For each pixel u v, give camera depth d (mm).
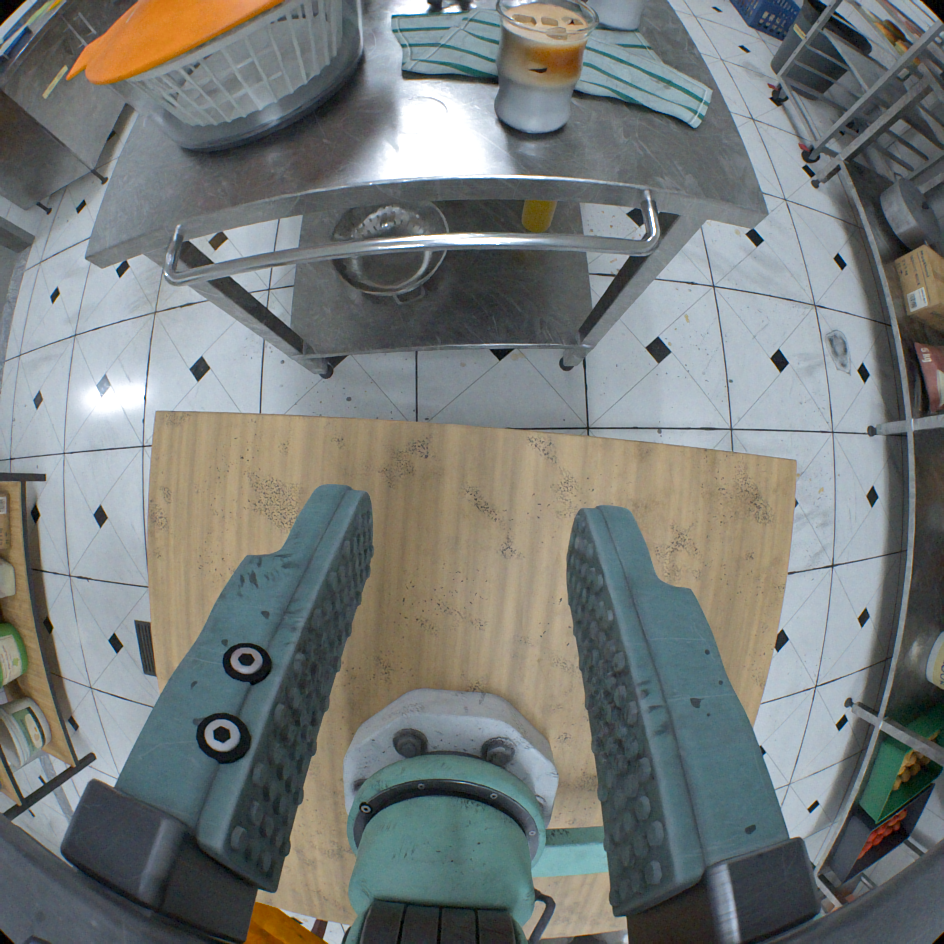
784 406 1232
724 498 350
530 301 991
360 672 347
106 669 1213
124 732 1209
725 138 352
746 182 351
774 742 1217
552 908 179
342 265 941
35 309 1230
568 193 372
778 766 1215
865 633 1223
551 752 328
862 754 1215
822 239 1242
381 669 347
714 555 349
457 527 349
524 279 992
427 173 349
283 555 67
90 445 1223
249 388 1227
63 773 979
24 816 1188
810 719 1218
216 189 349
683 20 1259
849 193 1247
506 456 350
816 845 1208
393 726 302
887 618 1223
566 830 277
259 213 369
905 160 985
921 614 984
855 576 1225
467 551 349
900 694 980
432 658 348
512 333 990
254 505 349
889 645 1222
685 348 1233
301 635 55
